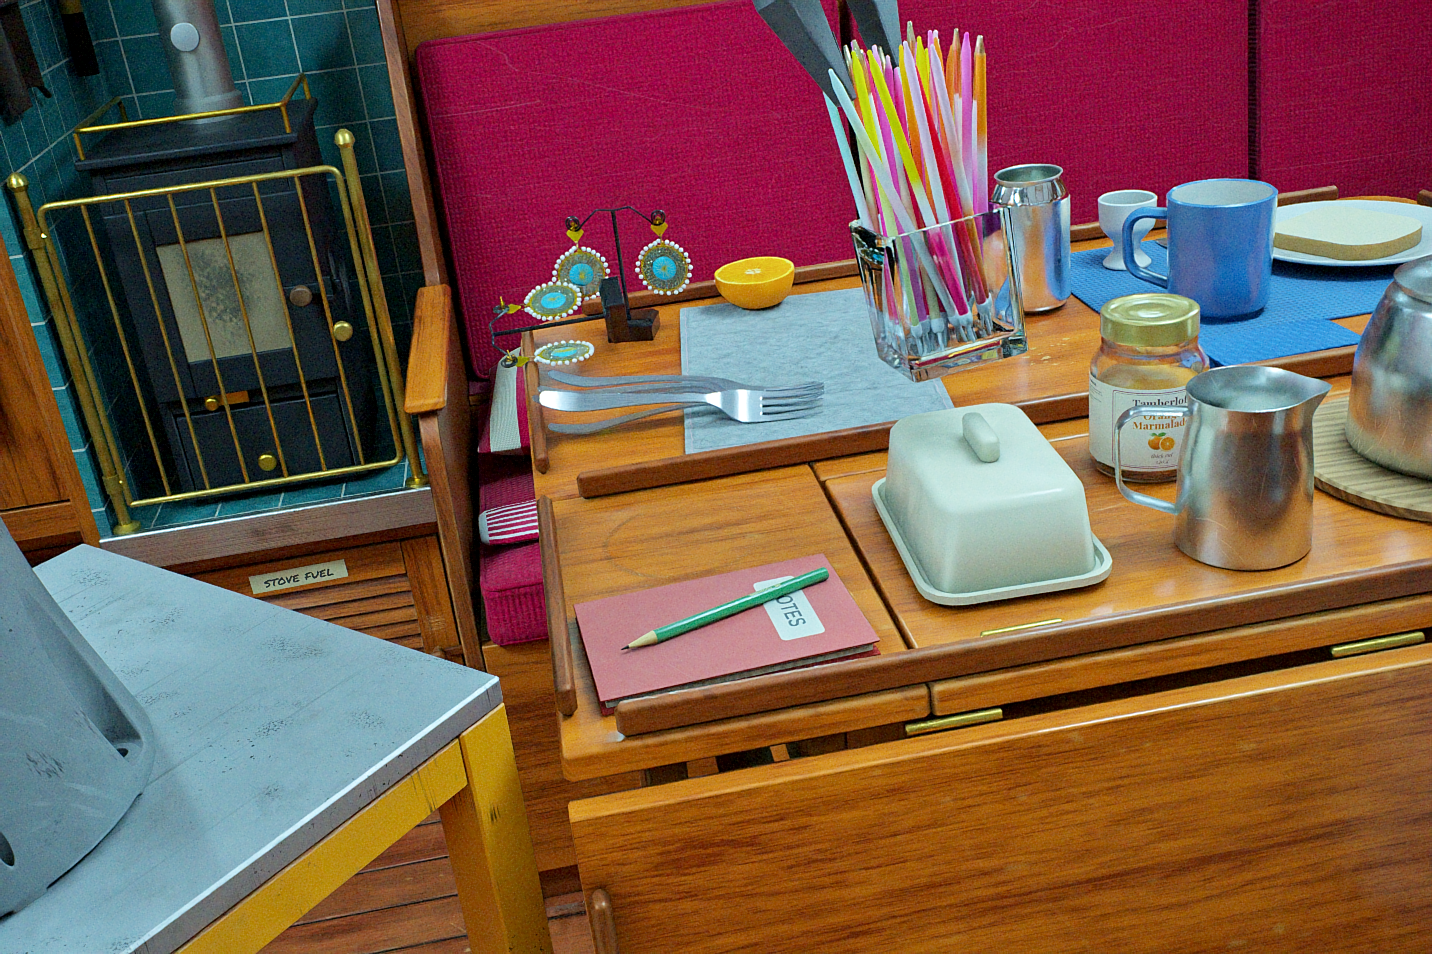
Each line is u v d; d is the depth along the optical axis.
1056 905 0.783
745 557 0.890
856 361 1.161
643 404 1.062
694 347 1.232
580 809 0.720
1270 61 2.087
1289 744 0.764
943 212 0.804
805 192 2.039
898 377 1.120
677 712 0.726
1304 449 0.794
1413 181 2.164
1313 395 0.806
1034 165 1.224
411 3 1.943
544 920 0.826
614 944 0.729
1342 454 0.908
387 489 1.784
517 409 1.743
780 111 1.998
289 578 1.790
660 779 0.748
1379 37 2.085
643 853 0.726
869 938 0.772
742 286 1.272
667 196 2.004
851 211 2.065
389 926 1.726
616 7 1.986
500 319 2.033
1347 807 0.788
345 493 1.786
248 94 2.038
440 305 1.780
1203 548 0.820
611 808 0.718
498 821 0.779
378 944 1.700
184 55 1.708
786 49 1.976
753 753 0.802
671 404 1.131
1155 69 2.053
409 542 1.796
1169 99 2.071
